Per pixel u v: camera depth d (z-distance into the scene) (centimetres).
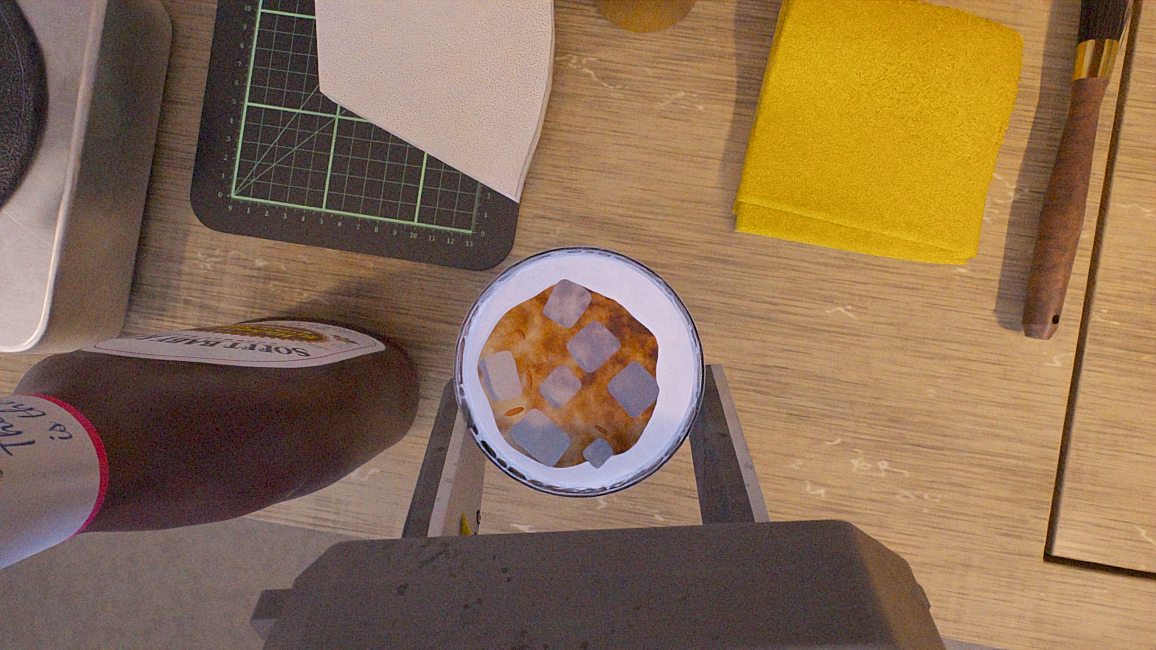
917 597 11.7
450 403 16.8
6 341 30.5
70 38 30.3
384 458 35.5
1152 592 33.6
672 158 34.8
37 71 30.2
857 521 34.3
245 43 35.6
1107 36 31.9
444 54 33.5
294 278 35.7
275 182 35.6
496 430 16.8
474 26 33.4
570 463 16.8
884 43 31.7
